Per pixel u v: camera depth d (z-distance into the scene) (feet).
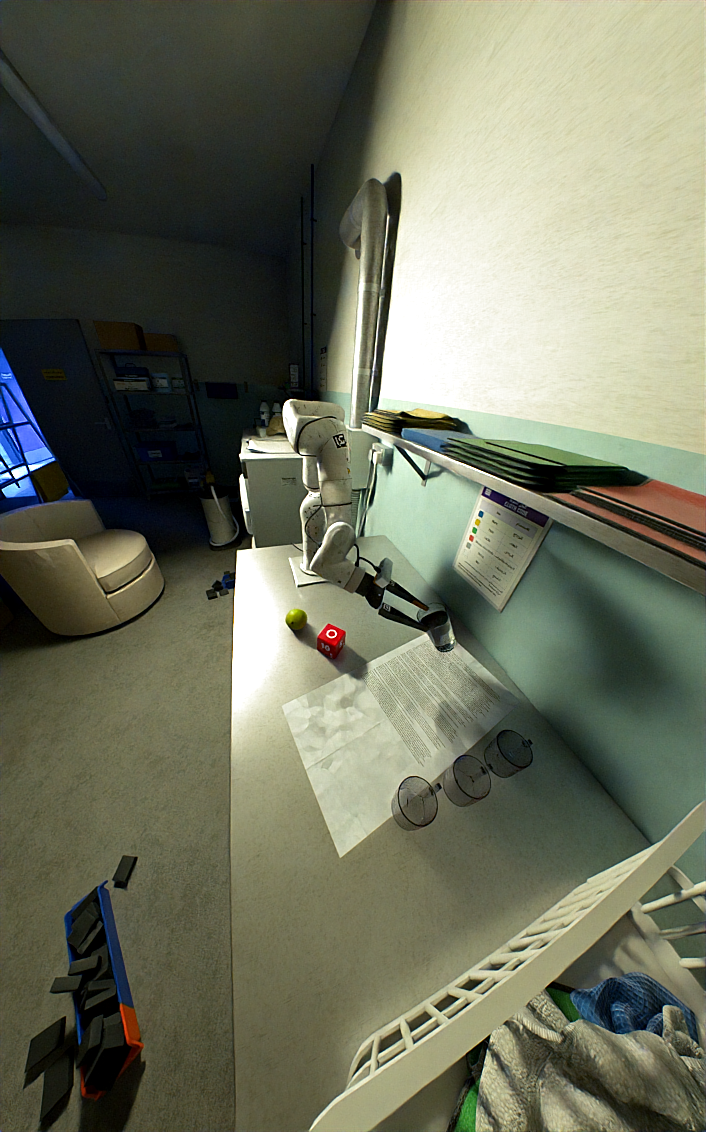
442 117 2.059
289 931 1.114
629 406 1.339
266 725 1.878
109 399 10.391
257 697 2.043
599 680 1.666
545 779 1.688
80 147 4.549
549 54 1.276
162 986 2.234
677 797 1.310
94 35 2.885
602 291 1.345
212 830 3.278
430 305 2.682
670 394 1.178
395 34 2.356
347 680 2.220
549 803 1.577
